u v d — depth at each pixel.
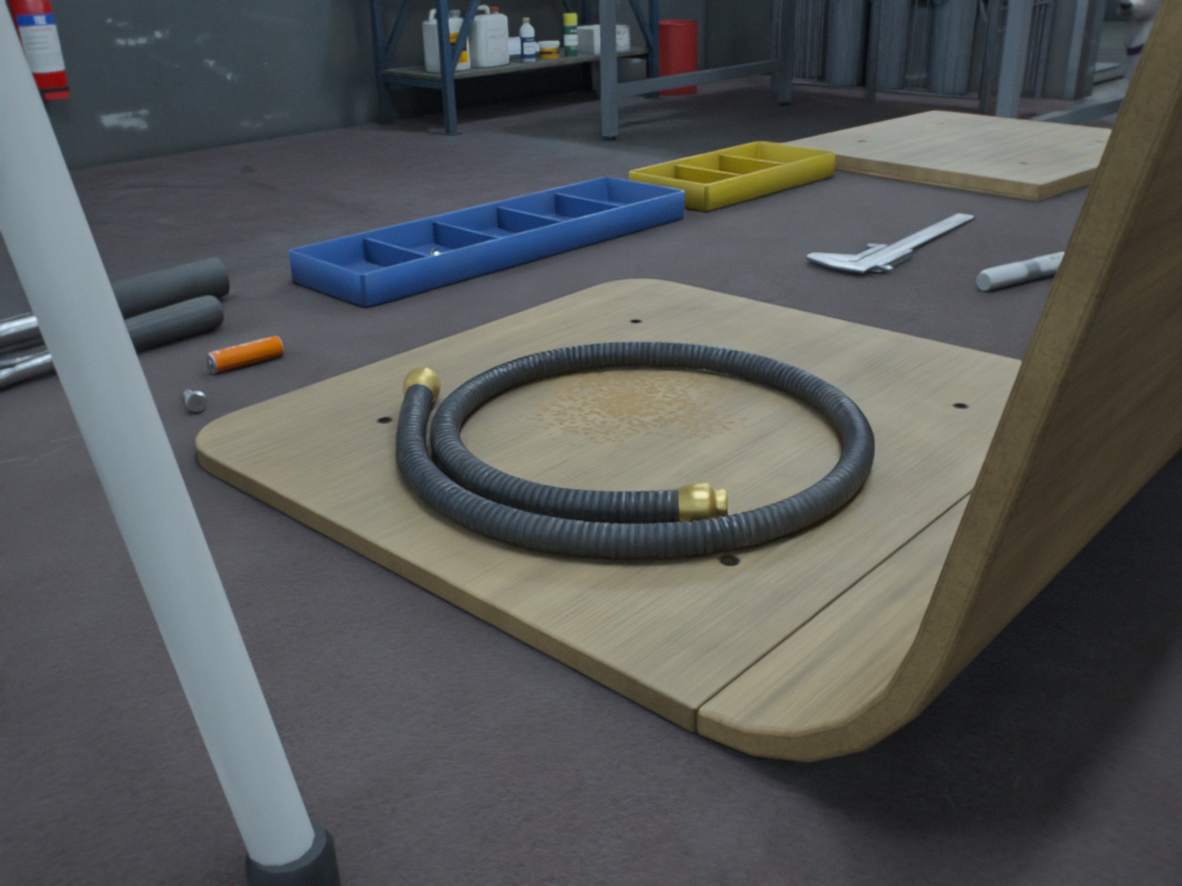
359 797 0.374
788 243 0.999
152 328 0.777
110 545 0.534
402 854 0.350
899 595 0.449
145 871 0.347
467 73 5.062
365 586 0.494
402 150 4.726
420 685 0.428
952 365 0.685
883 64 5.874
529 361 0.669
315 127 5.231
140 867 0.348
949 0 5.501
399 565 0.497
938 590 0.306
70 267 0.262
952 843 0.348
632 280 0.867
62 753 0.398
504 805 0.369
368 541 0.509
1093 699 0.410
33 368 0.729
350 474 0.570
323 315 0.847
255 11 4.871
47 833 0.363
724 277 0.909
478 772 0.383
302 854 0.319
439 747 0.396
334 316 0.844
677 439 0.598
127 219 3.698
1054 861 0.341
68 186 0.263
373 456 0.588
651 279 0.868
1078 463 0.318
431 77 5.014
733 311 0.791
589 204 1.073
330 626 0.467
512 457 0.583
